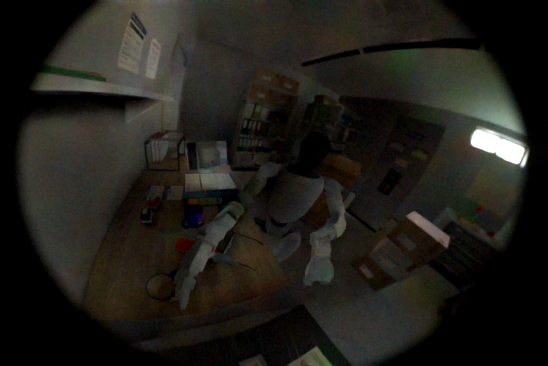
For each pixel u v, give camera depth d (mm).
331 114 2414
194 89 1876
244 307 575
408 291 629
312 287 803
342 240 1424
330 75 2169
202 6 689
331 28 872
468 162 976
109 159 382
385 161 1572
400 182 1370
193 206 512
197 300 229
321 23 836
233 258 415
